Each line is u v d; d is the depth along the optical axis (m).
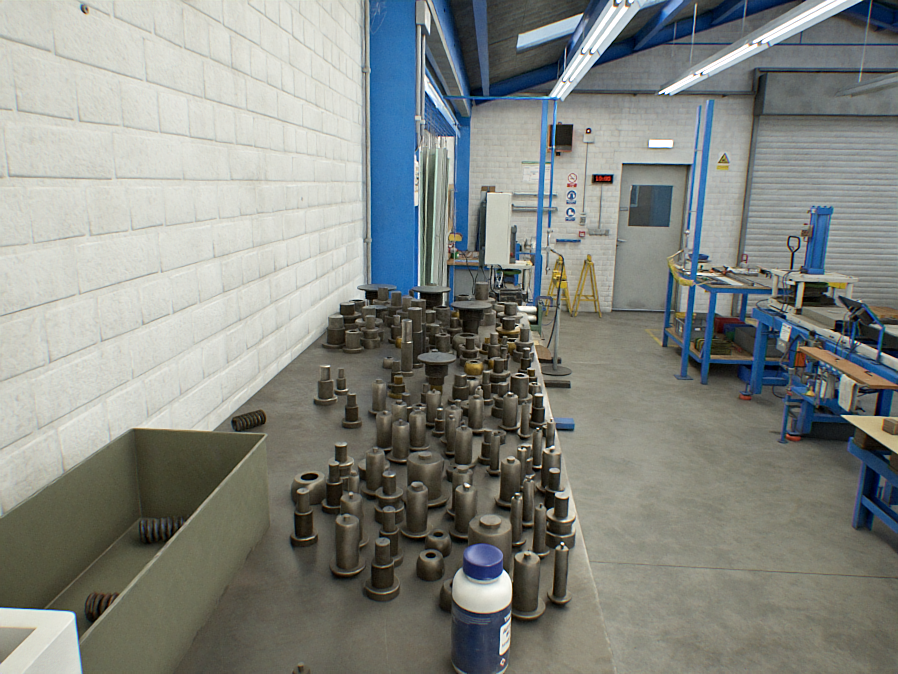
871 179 9.178
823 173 9.204
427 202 4.689
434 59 5.003
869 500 3.562
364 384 1.634
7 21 0.744
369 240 2.848
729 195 9.376
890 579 3.209
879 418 3.460
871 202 9.233
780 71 8.930
